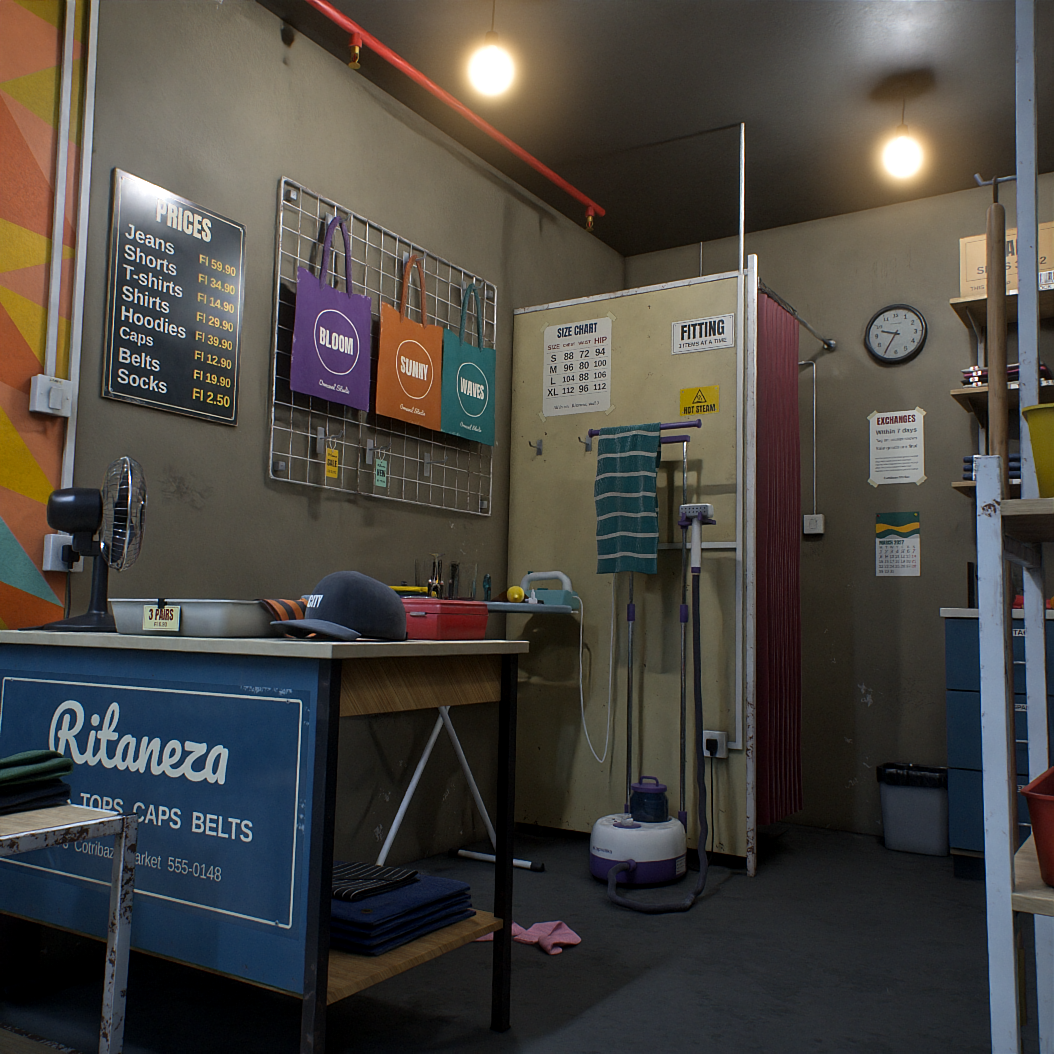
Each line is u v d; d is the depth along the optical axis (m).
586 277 4.628
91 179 2.513
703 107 3.522
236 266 2.876
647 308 3.774
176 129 2.732
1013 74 3.295
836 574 4.276
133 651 1.949
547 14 3.009
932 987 2.391
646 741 3.616
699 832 3.481
